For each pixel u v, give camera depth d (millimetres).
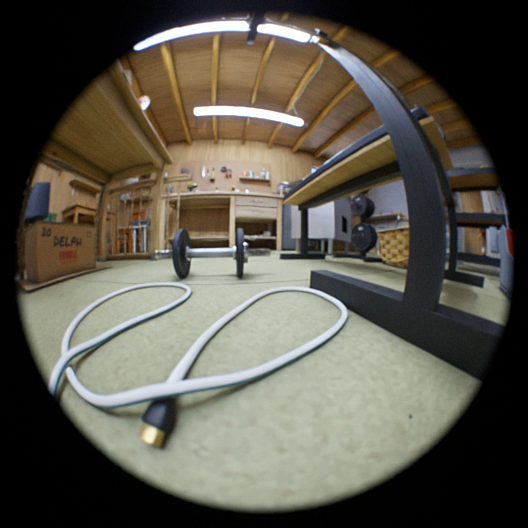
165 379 63
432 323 60
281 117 1566
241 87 1022
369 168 346
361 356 88
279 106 1463
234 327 149
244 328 148
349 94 862
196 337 122
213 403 55
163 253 350
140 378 54
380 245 792
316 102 1247
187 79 632
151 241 752
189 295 228
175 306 181
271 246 2805
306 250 928
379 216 2883
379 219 3162
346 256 1156
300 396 62
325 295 231
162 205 1761
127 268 460
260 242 2836
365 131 1585
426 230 73
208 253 380
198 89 900
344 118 1449
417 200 76
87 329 66
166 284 276
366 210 899
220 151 2393
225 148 2405
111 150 341
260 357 103
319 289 260
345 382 66
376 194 3101
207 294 251
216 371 83
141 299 189
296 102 1327
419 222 79
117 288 215
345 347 105
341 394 57
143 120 281
